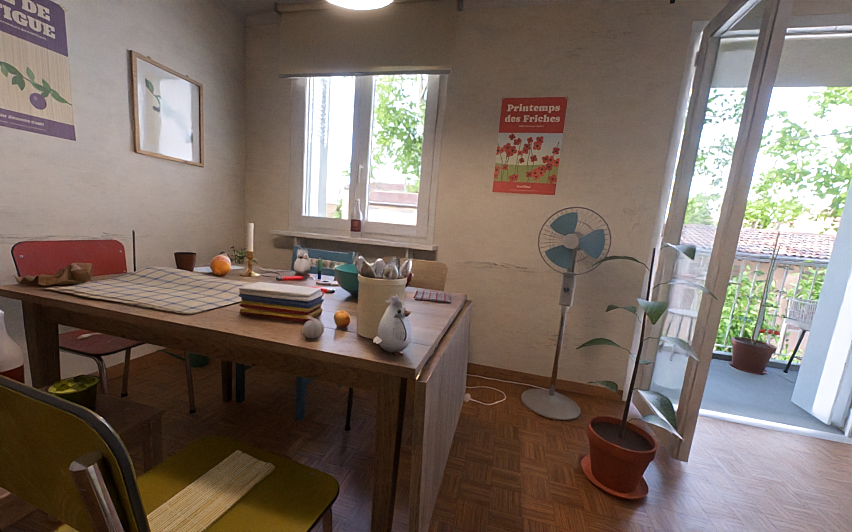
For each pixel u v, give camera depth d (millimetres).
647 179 2033
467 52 2197
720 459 1689
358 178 2422
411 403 1963
